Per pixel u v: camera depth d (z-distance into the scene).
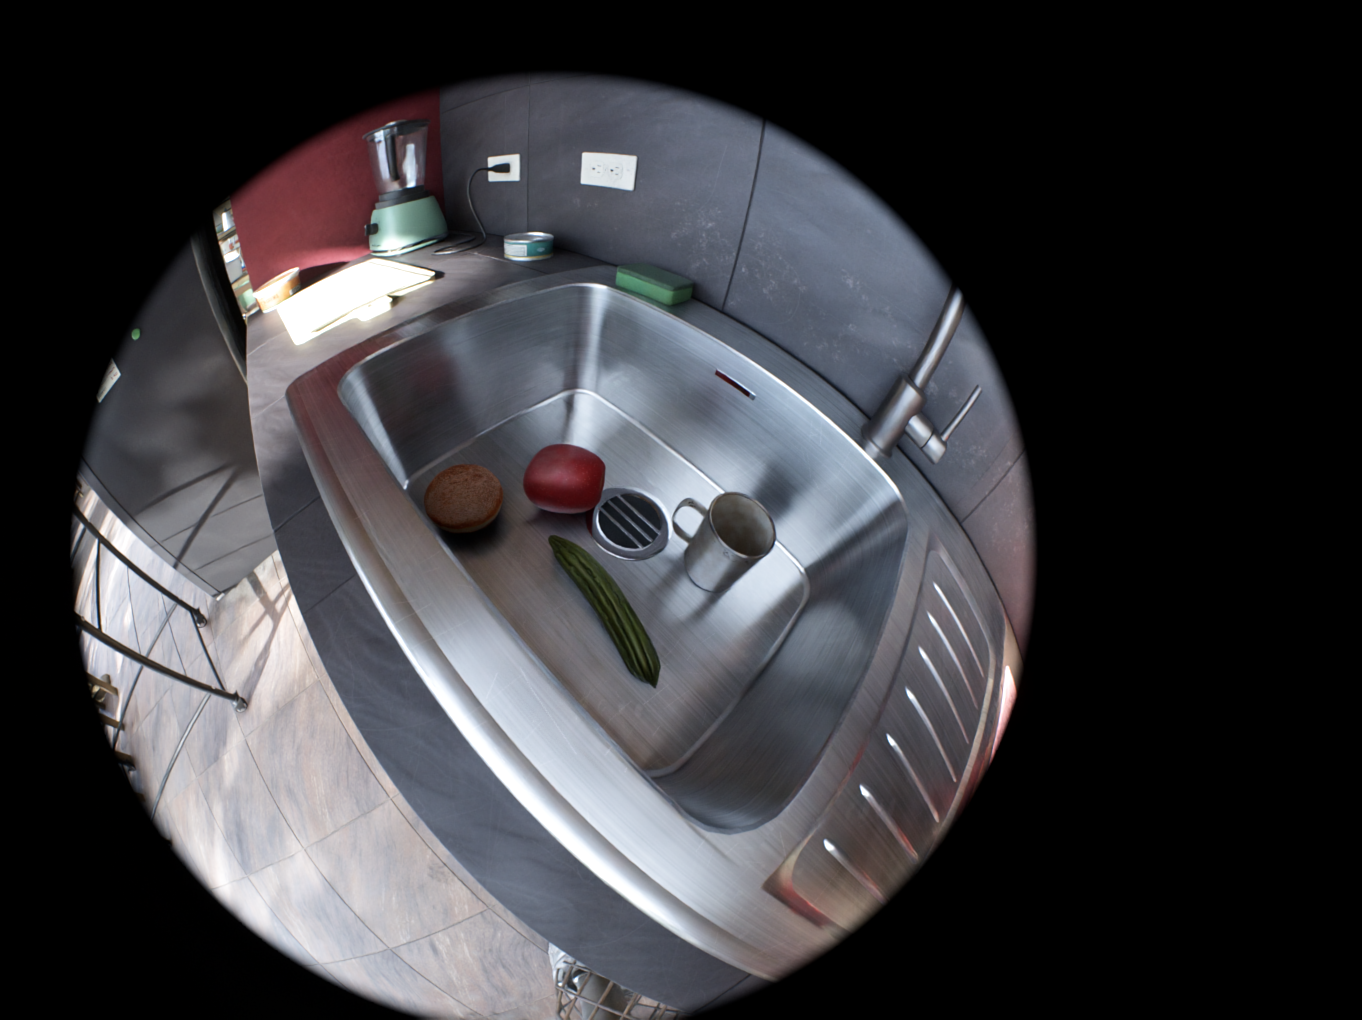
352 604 0.194
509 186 0.470
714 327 0.372
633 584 0.414
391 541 0.213
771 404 0.348
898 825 0.114
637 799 0.148
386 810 0.814
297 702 0.946
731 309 0.394
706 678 0.362
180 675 0.594
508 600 0.402
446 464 0.494
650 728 0.337
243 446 0.815
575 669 0.367
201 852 0.503
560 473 0.394
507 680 0.176
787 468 0.377
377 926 0.578
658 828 0.139
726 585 0.389
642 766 0.318
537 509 0.460
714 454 0.461
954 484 0.239
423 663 0.177
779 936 0.088
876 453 0.282
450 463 0.495
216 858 0.524
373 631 0.188
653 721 0.341
